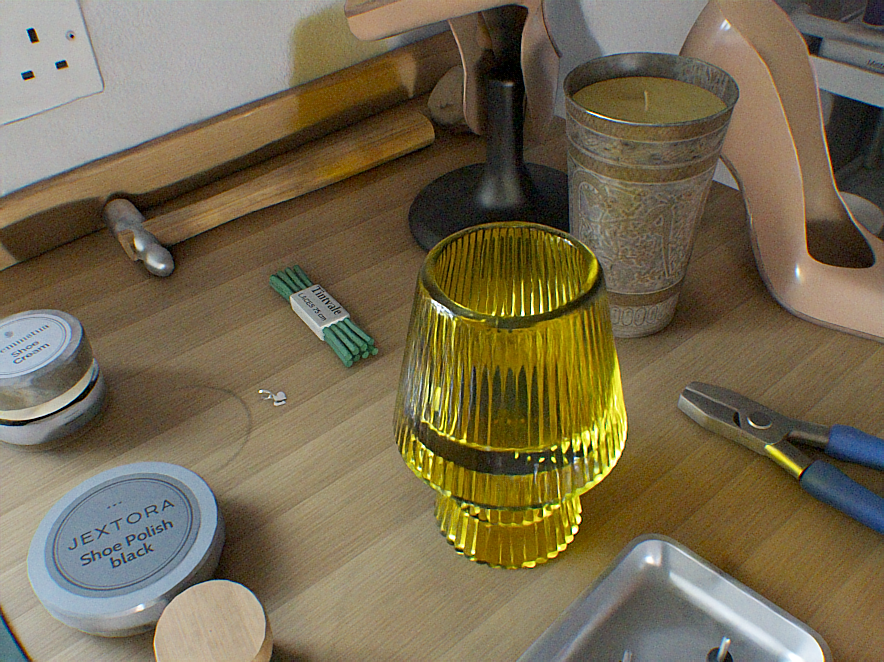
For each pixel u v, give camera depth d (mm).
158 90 604
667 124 391
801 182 478
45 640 358
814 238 540
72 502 384
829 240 542
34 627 363
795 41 479
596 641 345
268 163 673
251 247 581
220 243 587
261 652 308
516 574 373
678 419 440
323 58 685
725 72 431
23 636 360
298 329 511
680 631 347
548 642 329
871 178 1472
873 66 1066
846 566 368
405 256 565
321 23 669
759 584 364
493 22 482
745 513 392
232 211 595
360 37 368
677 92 447
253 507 408
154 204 626
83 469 432
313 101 679
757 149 479
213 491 417
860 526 384
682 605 356
